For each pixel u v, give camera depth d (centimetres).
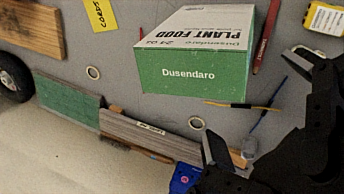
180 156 62.3
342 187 7.4
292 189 9.1
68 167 70.4
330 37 35.7
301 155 8.7
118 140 71.0
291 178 9.4
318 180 8.0
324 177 7.8
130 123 60.8
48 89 68.4
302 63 12.9
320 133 8.8
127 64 54.3
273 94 45.6
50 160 71.0
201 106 53.9
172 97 55.3
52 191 63.3
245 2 37.6
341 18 31.0
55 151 74.0
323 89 10.0
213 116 54.3
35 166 68.2
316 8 31.6
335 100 9.6
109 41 52.2
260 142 53.9
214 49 23.2
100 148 78.4
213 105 52.5
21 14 54.4
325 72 10.9
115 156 77.0
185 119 58.0
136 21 46.9
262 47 40.2
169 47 24.9
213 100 51.7
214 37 25.9
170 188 60.7
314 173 7.8
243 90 24.7
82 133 81.9
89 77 61.5
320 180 8.0
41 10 51.4
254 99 47.8
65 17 52.6
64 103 69.4
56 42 55.7
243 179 11.0
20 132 76.9
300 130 10.5
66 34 55.5
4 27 59.6
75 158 73.5
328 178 7.8
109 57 55.0
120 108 63.7
